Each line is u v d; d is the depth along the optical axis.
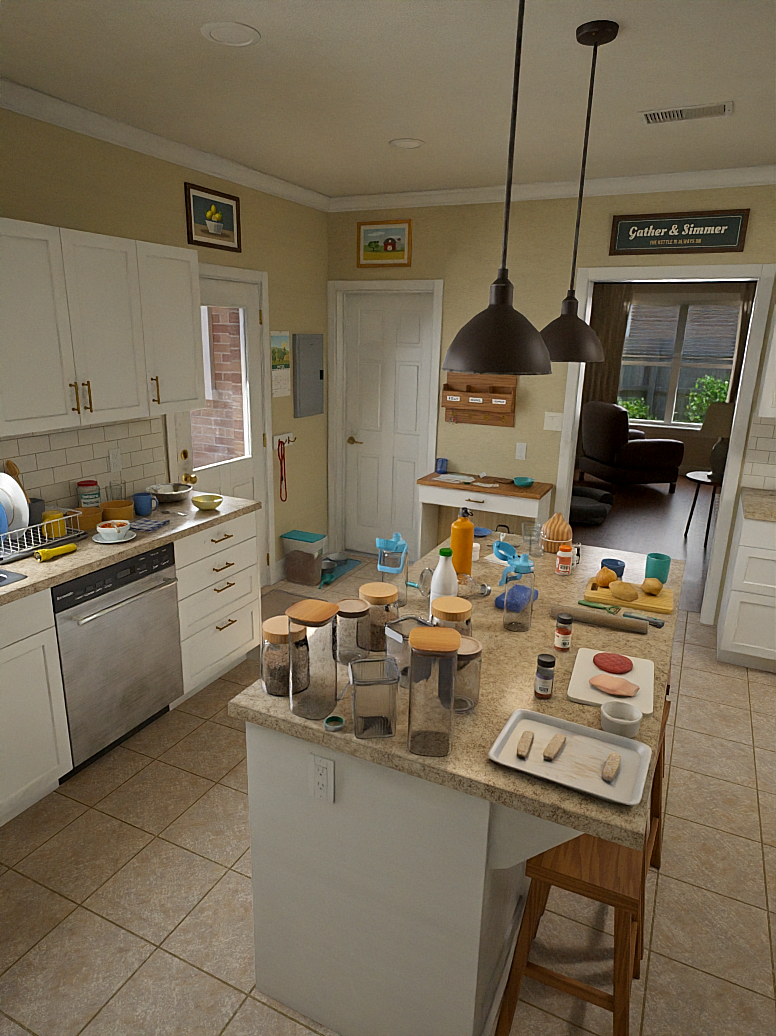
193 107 2.805
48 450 2.988
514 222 4.217
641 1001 1.862
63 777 2.664
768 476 3.935
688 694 3.442
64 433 3.049
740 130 2.957
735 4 1.842
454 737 1.481
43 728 2.440
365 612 1.749
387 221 4.555
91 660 2.581
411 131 3.062
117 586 2.643
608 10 1.886
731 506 4.052
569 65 2.273
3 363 2.424
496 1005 1.796
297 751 1.576
